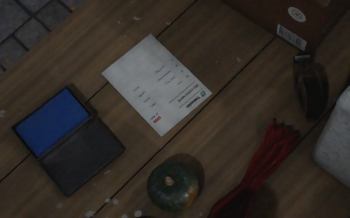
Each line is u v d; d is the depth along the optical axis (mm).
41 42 890
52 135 812
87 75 860
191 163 792
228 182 776
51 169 804
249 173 761
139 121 823
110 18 895
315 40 785
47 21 1826
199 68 847
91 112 819
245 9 851
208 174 783
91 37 885
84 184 795
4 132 837
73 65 869
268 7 798
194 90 832
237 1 848
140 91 840
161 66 853
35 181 803
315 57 836
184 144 803
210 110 819
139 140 812
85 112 821
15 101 855
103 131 819
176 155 798
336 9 770
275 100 816
